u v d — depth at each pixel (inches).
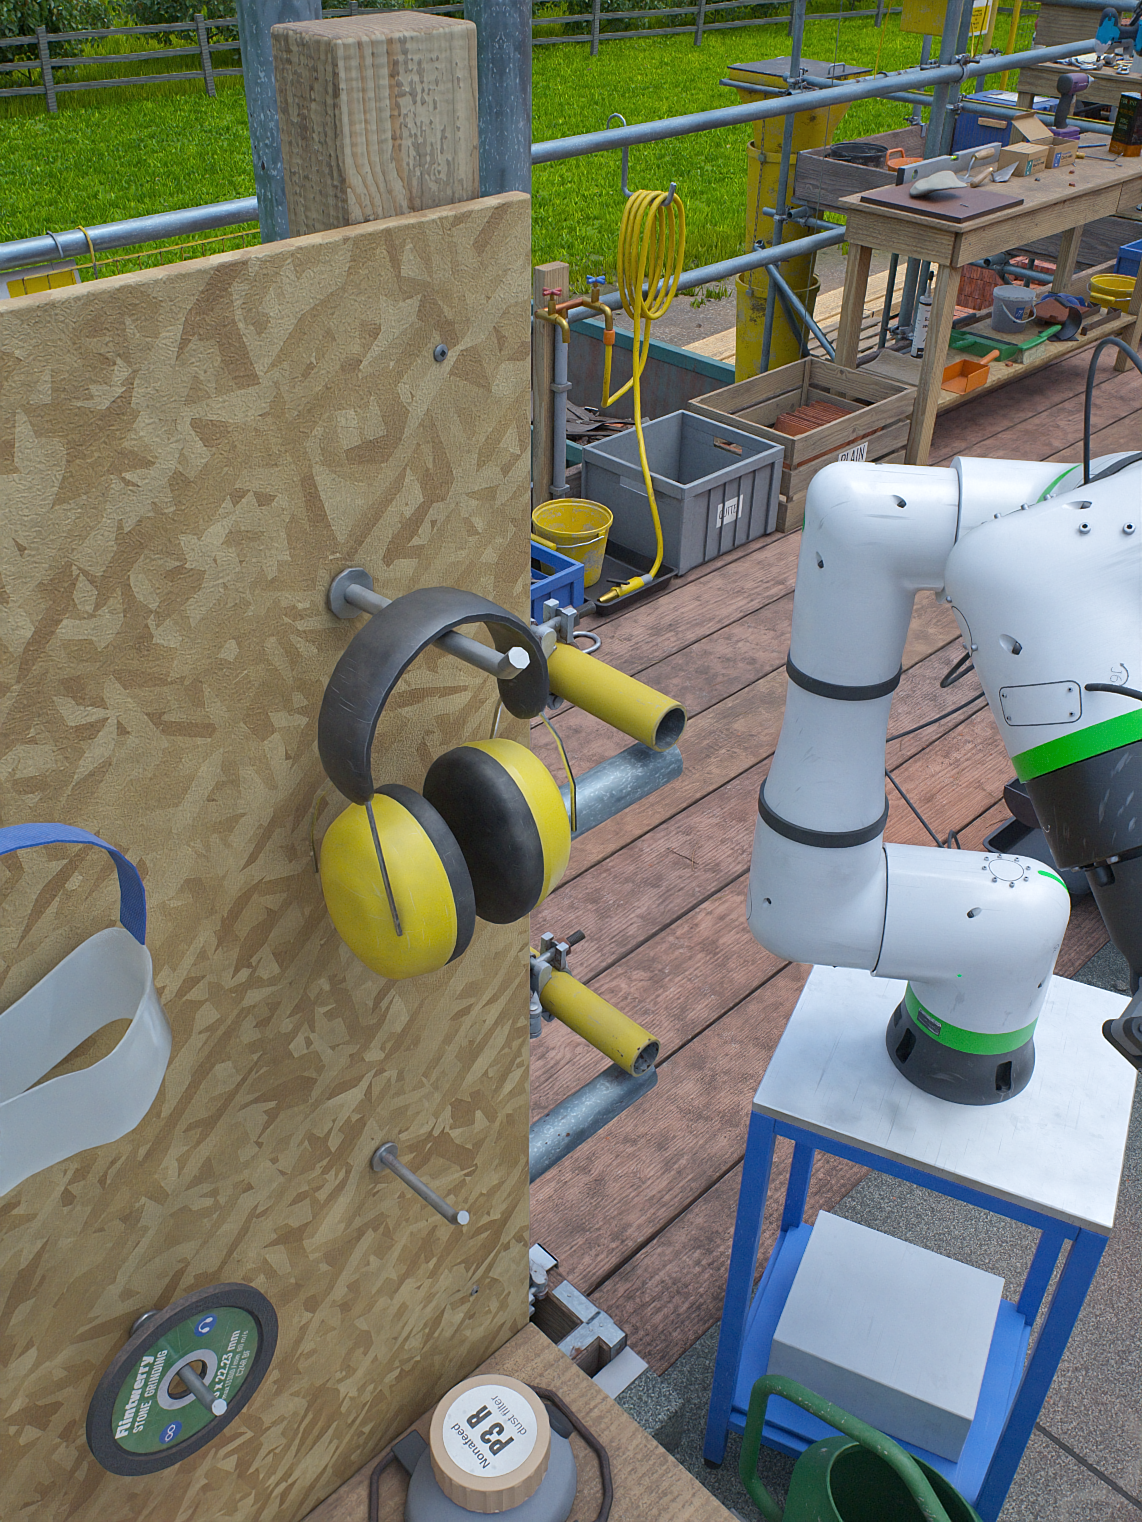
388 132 22.50
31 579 20.86
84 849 23.75
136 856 24.64
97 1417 27.93
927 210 162.33
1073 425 193.72
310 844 25.70
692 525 152.20
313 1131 31.93
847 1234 72.67
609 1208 85.50
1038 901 51.66
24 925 23.54
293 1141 31.55
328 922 29.14
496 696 29.89
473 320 24.87
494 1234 40.40
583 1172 87.71
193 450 21.90
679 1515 39.56
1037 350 190.40
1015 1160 53.65
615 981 101.86
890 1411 66.79
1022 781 29.29
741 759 125.50
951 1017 54.22
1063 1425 74.48
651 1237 84.35
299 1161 32.04
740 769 124.21
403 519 25.74
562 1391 42.58
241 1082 29.35
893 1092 56.39
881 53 1109.12
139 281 20.07
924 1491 56.94
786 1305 69.21
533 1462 37.10
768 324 317.87
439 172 23.55
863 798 50.05
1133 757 27.19
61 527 20.85
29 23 845.46
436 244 23.56
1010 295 196.56
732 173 755.15
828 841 50.36
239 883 26.77
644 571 154.94
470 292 24.55
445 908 24.90
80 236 106.71
